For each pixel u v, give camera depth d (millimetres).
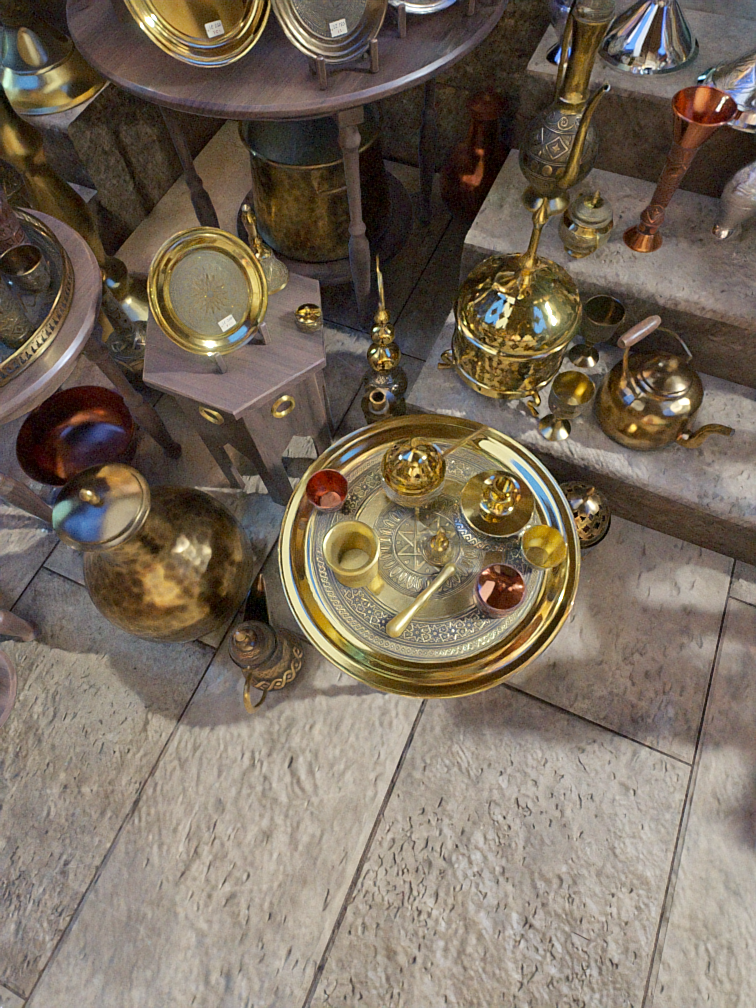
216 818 1009
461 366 1135
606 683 1076
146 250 1593
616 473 1090
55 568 1216
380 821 998
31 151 1059
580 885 947
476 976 903
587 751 1029
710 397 1138
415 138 1622
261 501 1260
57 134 1350
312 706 1080
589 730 1044
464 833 985
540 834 979
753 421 1112
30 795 1036
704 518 1081
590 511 1026
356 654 776
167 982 916
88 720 1086
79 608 1177
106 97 1390
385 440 915
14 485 1075
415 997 895
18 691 1113
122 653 1135
